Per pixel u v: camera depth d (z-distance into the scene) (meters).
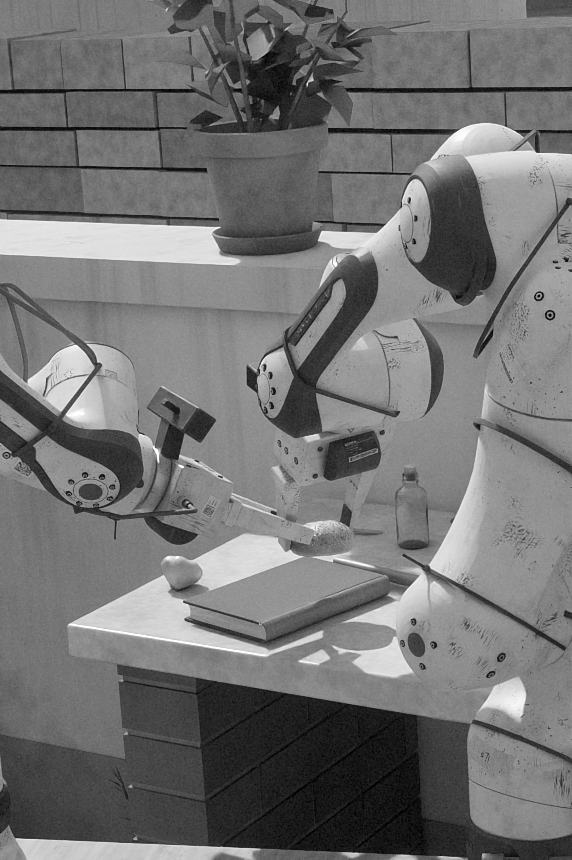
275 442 2.297
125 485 2.101
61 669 3.211
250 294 2.833
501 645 1.737
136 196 7.756
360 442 2.257
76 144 7.856
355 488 2.360
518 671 1.769
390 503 2.825
